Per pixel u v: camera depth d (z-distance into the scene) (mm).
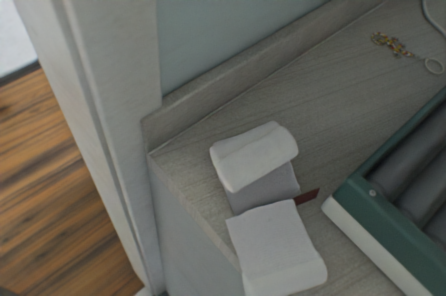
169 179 392
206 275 527
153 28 277
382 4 596
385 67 525
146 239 645
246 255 338
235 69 406
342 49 532
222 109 448
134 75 301
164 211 505
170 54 335
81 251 1199
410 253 315
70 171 1332
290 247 347
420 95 507
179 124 405
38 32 292
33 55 1280
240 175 325
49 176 1312
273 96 469
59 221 1238
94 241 1221
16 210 1236
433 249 304
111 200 560
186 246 522
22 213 1234
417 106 495
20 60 1261
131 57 283
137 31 267
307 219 390
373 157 347
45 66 354
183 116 399
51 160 1344
